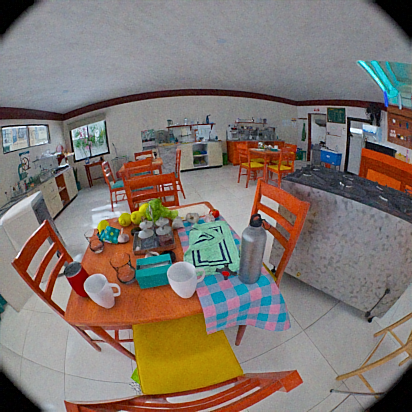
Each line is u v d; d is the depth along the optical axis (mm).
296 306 1028
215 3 762
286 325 467
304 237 1042
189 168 5051
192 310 429
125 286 507
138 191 2454
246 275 485
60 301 1012
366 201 655
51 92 1760
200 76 3354
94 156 4538
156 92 4298
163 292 493
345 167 4416
